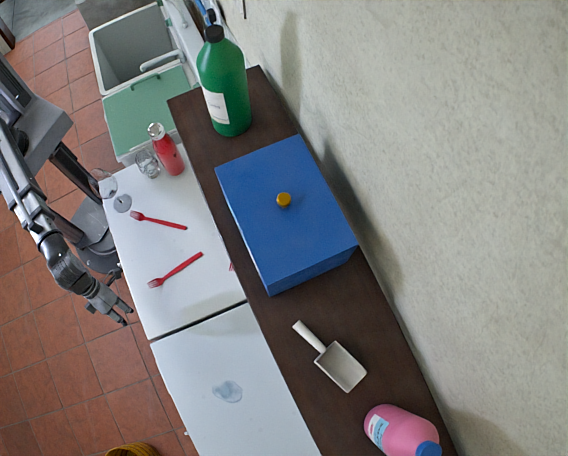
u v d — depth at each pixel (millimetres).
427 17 299
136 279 1223
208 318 1245
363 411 670
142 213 1290
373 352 703
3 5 2924
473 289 428
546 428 340
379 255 715
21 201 869
